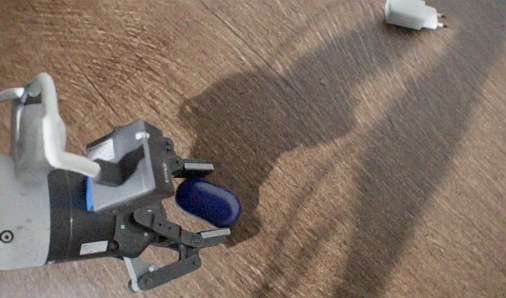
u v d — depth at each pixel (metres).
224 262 0.313
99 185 0.167
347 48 0.389
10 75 0.392
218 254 0.315
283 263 0.312
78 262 0.313
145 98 0.372
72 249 0.188
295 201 0.331
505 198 0.325
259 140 0.352
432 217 0.321
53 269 0.311
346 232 0.320
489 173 0.335
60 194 0.180
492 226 0.315
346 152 0.346
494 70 0.379
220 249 0.317
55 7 0.428
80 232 0.188
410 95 0.367
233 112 0.364
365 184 0.335
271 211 0.328
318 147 0.349
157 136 0.180
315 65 0.381
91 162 0.142
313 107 0.364
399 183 0.334
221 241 0.297
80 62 0.393
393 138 0.350
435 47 0.390
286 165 0.343
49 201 0.174
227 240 0.320
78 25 0.414
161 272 0.235
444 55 0.386
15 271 0.309
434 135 0.351
